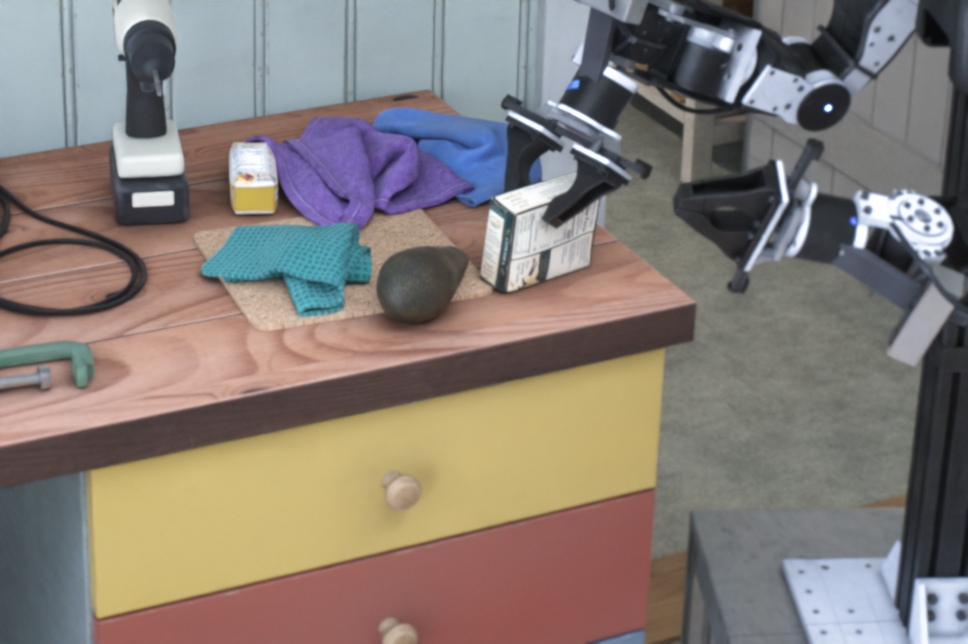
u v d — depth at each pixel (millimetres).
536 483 2117
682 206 1849
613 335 2081
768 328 3855
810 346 3795
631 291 2126
